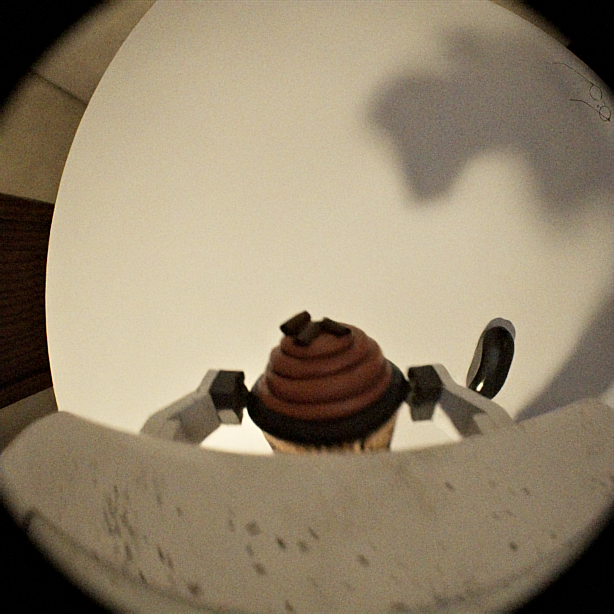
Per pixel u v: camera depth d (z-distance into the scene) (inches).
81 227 12.18
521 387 11.58
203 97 11.02
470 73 9.85
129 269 12.20
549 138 9.85
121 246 12.11
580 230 10.35
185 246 11.89
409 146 10.79
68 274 12.56
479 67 9.69
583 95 8.52
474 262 11.16
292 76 10.67
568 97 8.94
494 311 11.32
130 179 11.71
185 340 12.36
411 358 11.79
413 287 11.47
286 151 11.17
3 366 26.39
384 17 9.66
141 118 11.29
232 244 11.75
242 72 10.75
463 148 10.58
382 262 11.45
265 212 11.52
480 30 9.02
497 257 11.04
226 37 10.42
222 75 10.81
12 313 29.45
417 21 9.50
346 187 11.21
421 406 3.39
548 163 10.11
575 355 11.14
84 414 13.61
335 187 11.23
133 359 12.71
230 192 11.51
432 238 11.20
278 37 10.33
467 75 9.90
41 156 27.27
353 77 10.50
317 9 9.84
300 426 3.13
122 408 13.16
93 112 11.34
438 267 11.31
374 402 3.27
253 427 12.61
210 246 11.82
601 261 10.35
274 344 12.09
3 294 26.51
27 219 28.91
